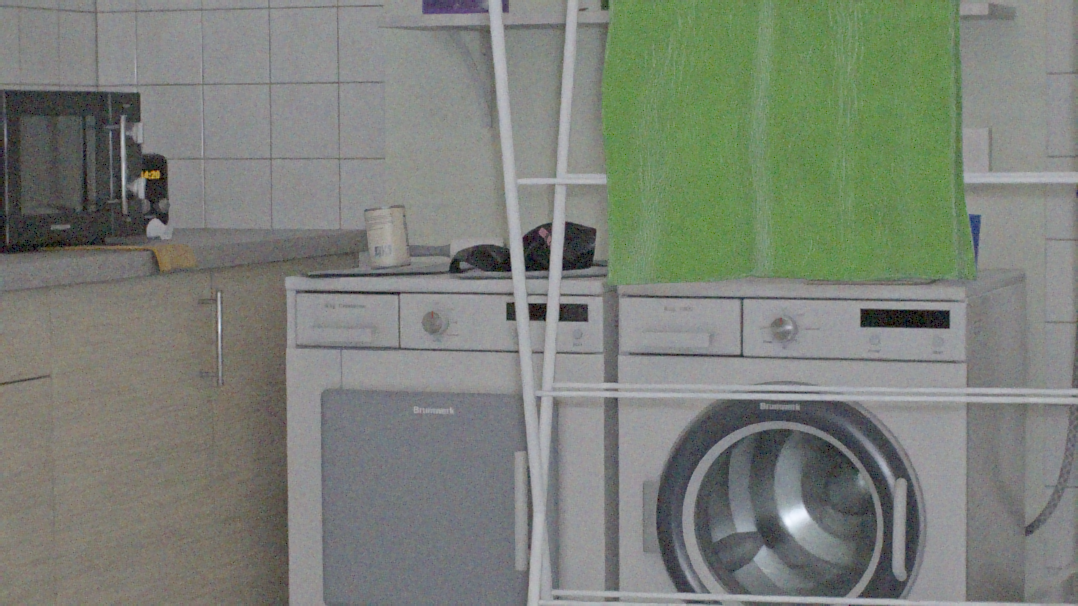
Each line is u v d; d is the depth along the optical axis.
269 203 5.544
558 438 4.722
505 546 4.732
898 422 4.515
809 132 2.760
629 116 2.809
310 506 4.894
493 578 4.744
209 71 5.572
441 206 5.415
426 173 5.421
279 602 5.164
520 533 4.656
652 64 2.794
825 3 2.754
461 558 4.762
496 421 4.723
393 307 4.809
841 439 4.506
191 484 4.823
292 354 4.887
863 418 4.507
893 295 4.498
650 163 2.799
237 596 4.999
